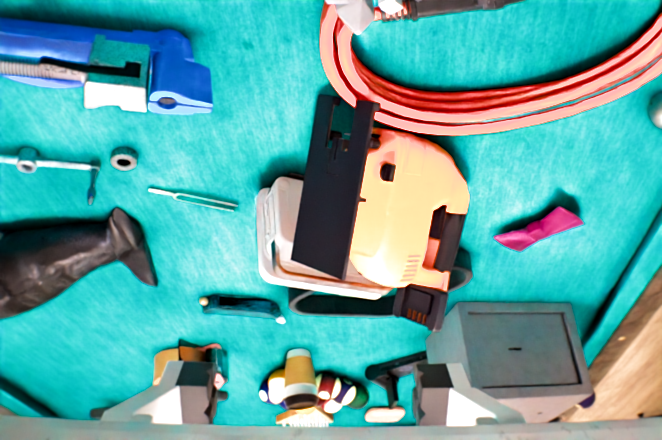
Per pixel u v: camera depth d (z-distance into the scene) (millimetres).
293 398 1245
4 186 796
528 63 700
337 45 630
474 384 1110
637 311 1211
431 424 201
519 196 917
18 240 846
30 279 841
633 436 158
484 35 662
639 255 1050
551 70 712
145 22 610
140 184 819
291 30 636
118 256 883
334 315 1106
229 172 815
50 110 694
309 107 730
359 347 1331
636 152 853
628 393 4739
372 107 649
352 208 661
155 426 161
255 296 1101
